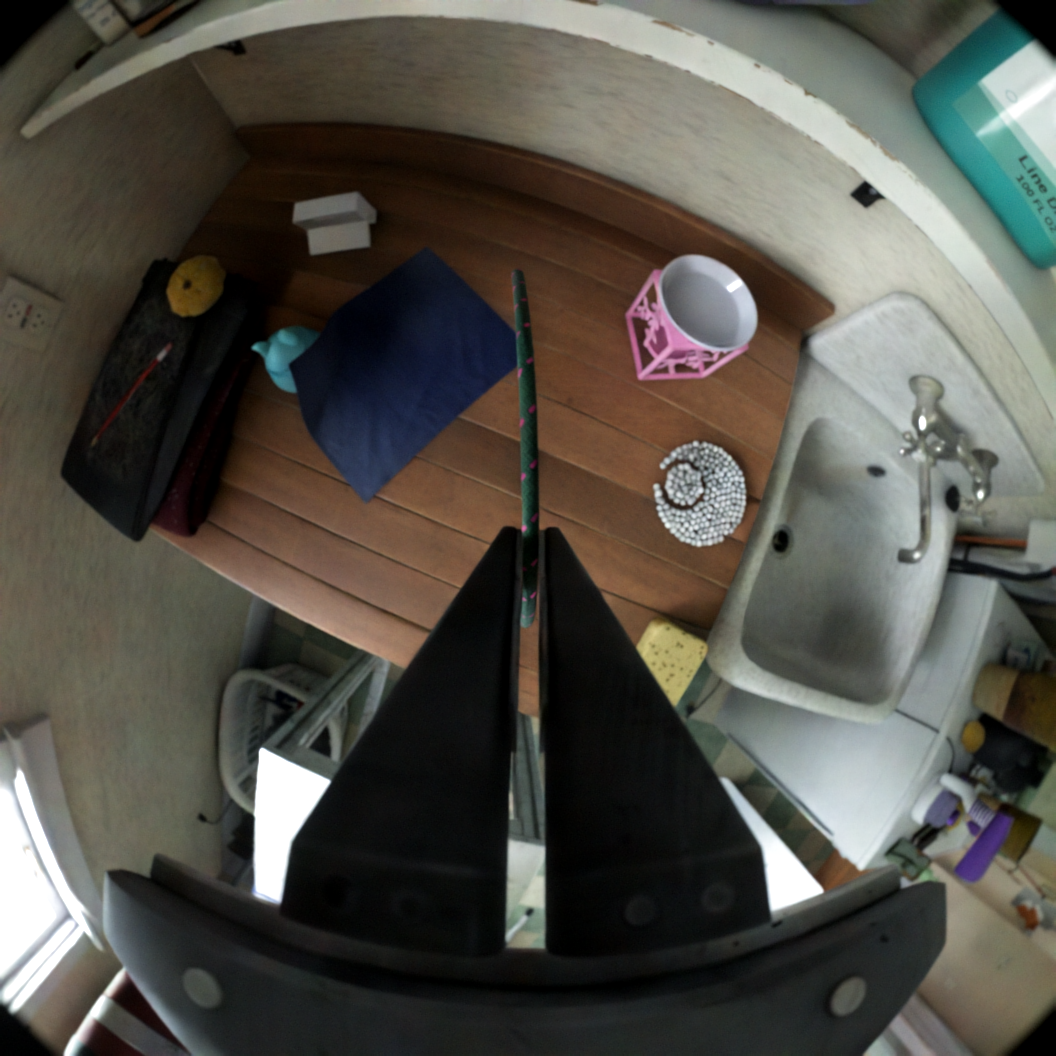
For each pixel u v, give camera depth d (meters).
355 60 0.230
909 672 0.543
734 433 0.462
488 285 0.436
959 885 1.105
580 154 0.351
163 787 0.766
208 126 0.282
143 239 0.322
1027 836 0.303
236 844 1.129
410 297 0.430
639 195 0.373
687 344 0.349
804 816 1.521
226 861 1.218
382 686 1.233
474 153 0.371
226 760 1.084
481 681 0.066
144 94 0.140
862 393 0.498
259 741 1.300
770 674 0.520
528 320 0.094
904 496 0.586
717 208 0.354
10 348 0.184
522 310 0.095
